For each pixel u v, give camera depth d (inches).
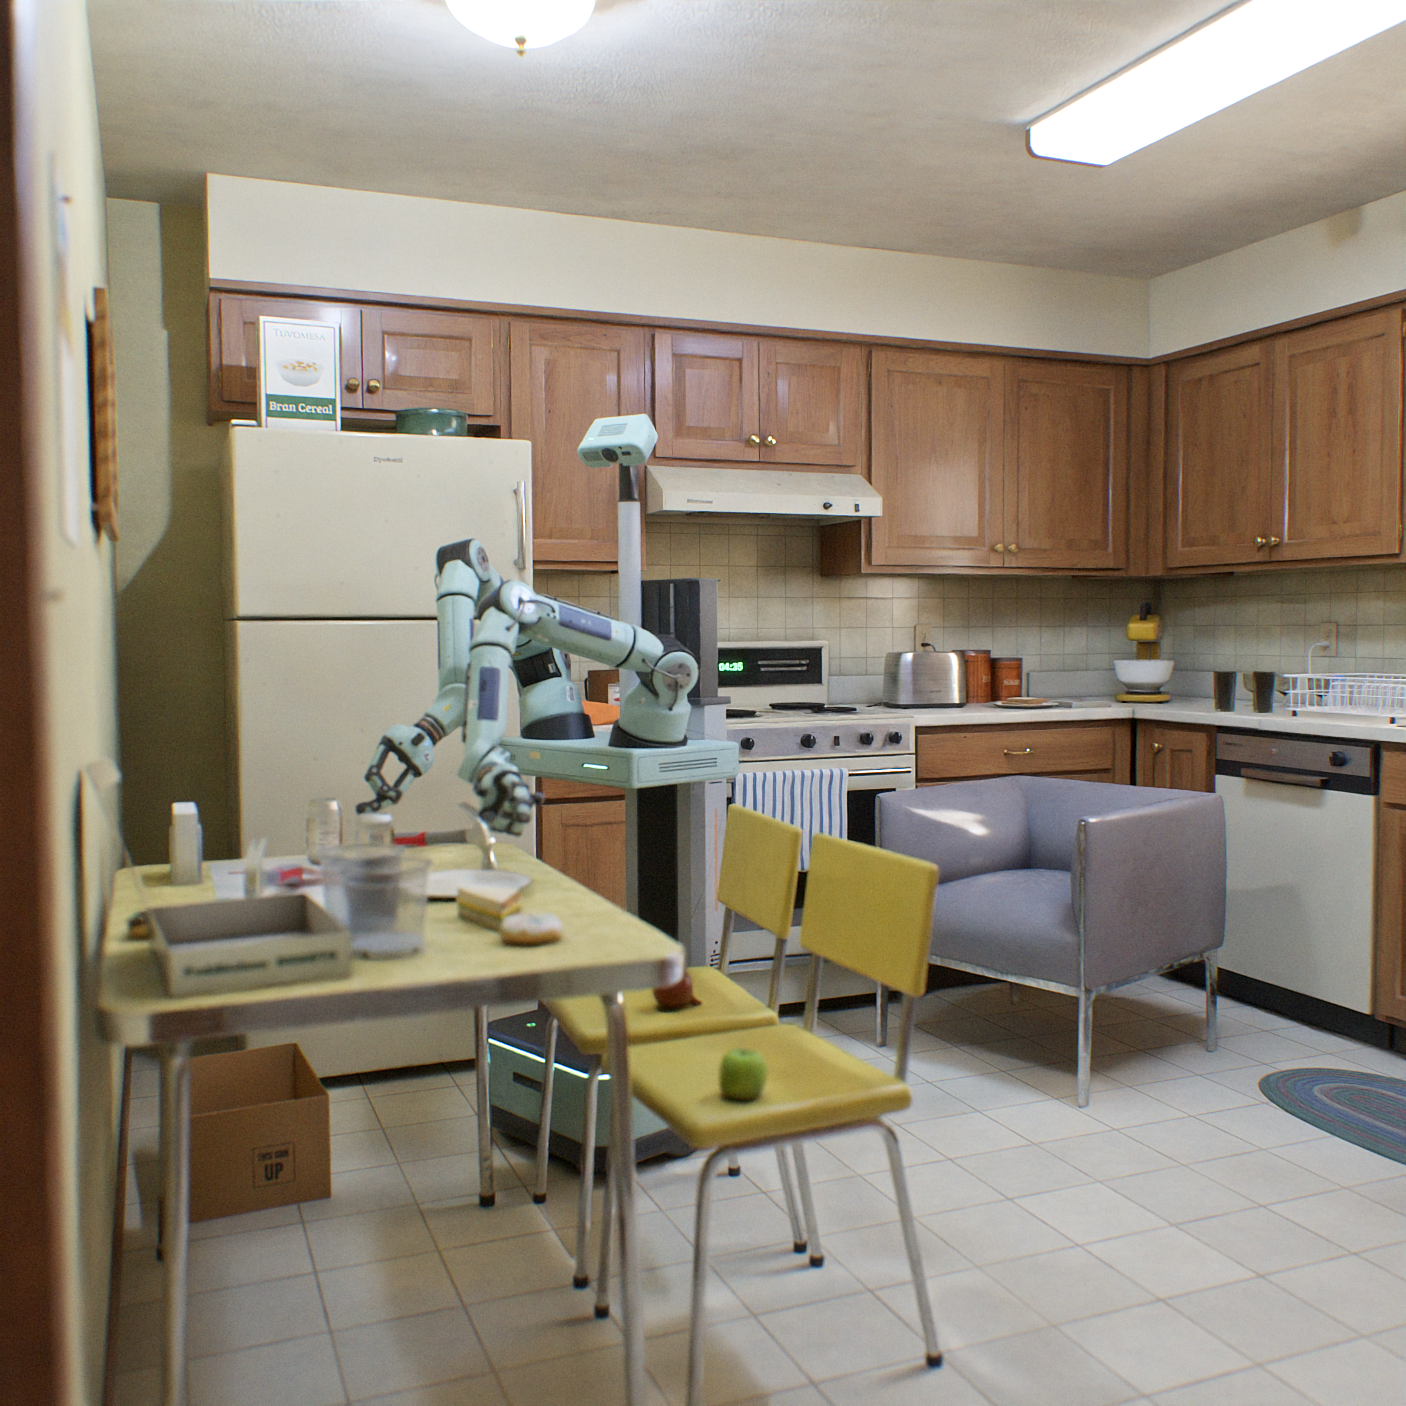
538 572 174.28
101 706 101.64
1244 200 156.77
